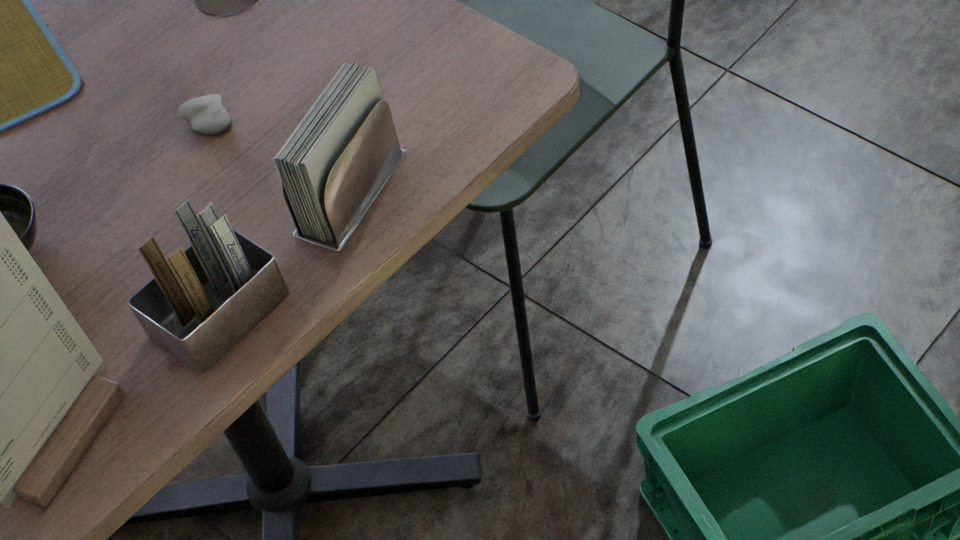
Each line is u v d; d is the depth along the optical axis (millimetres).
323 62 1243
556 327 2002
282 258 1129
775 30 2286
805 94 2209
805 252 2047
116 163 1193
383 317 2028
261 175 1177
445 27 1257
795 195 2104
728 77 2237
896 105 2186
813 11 2304
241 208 1159
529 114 1196
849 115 2181
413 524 1849
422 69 1231
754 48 2268
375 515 1859
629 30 1667
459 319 2018
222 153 1192
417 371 1975
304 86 1228
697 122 2191
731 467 1860
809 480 1843
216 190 1171
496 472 1883
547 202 2123
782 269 2033
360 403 1953
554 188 2137
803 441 1874
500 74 1223
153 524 1871
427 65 1233
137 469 1033
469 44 1244
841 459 1857
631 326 1995
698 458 1799
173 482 1903
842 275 2022
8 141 1214
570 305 2021
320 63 1242
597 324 2001
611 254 2065
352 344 2006
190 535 1859
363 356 1994
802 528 1807
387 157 1156
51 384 1011
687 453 1770
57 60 1258
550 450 1896
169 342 1056
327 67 1239
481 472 1884
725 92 2221
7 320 941
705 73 2245
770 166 2136
